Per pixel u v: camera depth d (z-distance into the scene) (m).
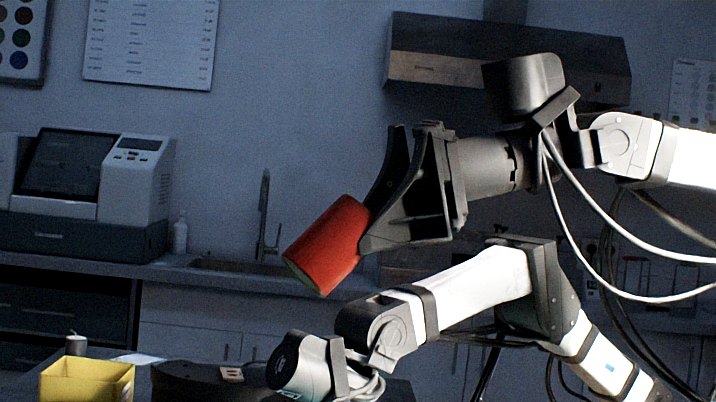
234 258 4.160
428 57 3.707
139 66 4.152
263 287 3.577
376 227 0.951
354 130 4.184
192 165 4.185
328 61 4.171
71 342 2.057
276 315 3.622
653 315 3.697
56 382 1.583
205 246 4.199
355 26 4.166
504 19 3.943
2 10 4.138
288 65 4.170
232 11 4.159
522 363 3.637
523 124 4.189
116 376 1.741
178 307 3.618
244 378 1.509
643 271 4.219
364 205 1.008
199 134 4.179
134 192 3.624
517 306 1.346
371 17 4.165
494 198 4.201
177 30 4.147
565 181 4.200
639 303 3.780
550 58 0.995
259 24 4.162
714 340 3.639
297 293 3.579
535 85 0.984
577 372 1.418
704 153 1.024
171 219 4.193
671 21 4.175
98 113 4.172
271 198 4.193
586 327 1.377
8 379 3.654
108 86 4.168
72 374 1.740
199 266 4.056
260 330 3.624
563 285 1.320
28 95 4.166
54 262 3.567
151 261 3.783
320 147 4.186
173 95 4.172
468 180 0.973
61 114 4.171
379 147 4.188
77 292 3.621
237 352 3.627
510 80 0.981
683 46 4.180
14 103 4.167
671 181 1.020
